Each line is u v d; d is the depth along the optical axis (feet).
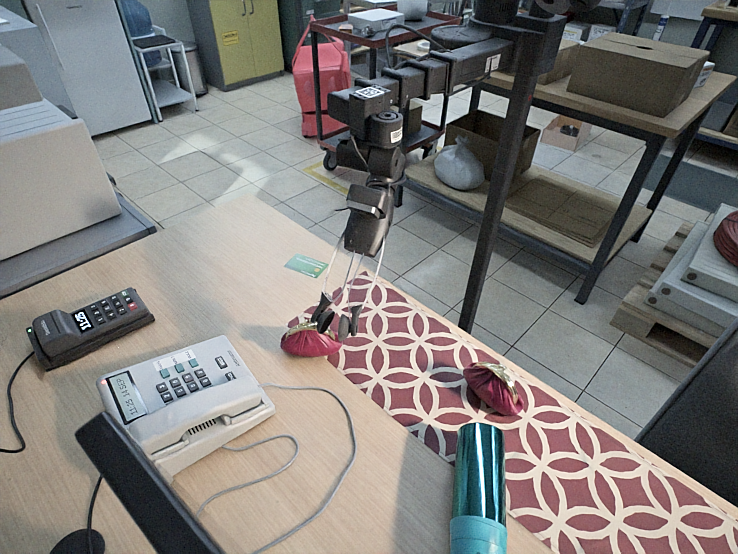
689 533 1.918
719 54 10.099
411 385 2.445
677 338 5.926
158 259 3.195
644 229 7.467
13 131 3.081
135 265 3.141
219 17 11.204
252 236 3.422
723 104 9.230
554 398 2.406
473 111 8.190
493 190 3.603
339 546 1.855
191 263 3.170
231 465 2.098
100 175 3.311
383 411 2.327
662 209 8.409
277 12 12.255
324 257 3.253
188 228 3.480
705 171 9.537
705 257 5.573
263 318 2.794
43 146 2.963
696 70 4.772
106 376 2.222
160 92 11.226
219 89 12.526
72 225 3.339
